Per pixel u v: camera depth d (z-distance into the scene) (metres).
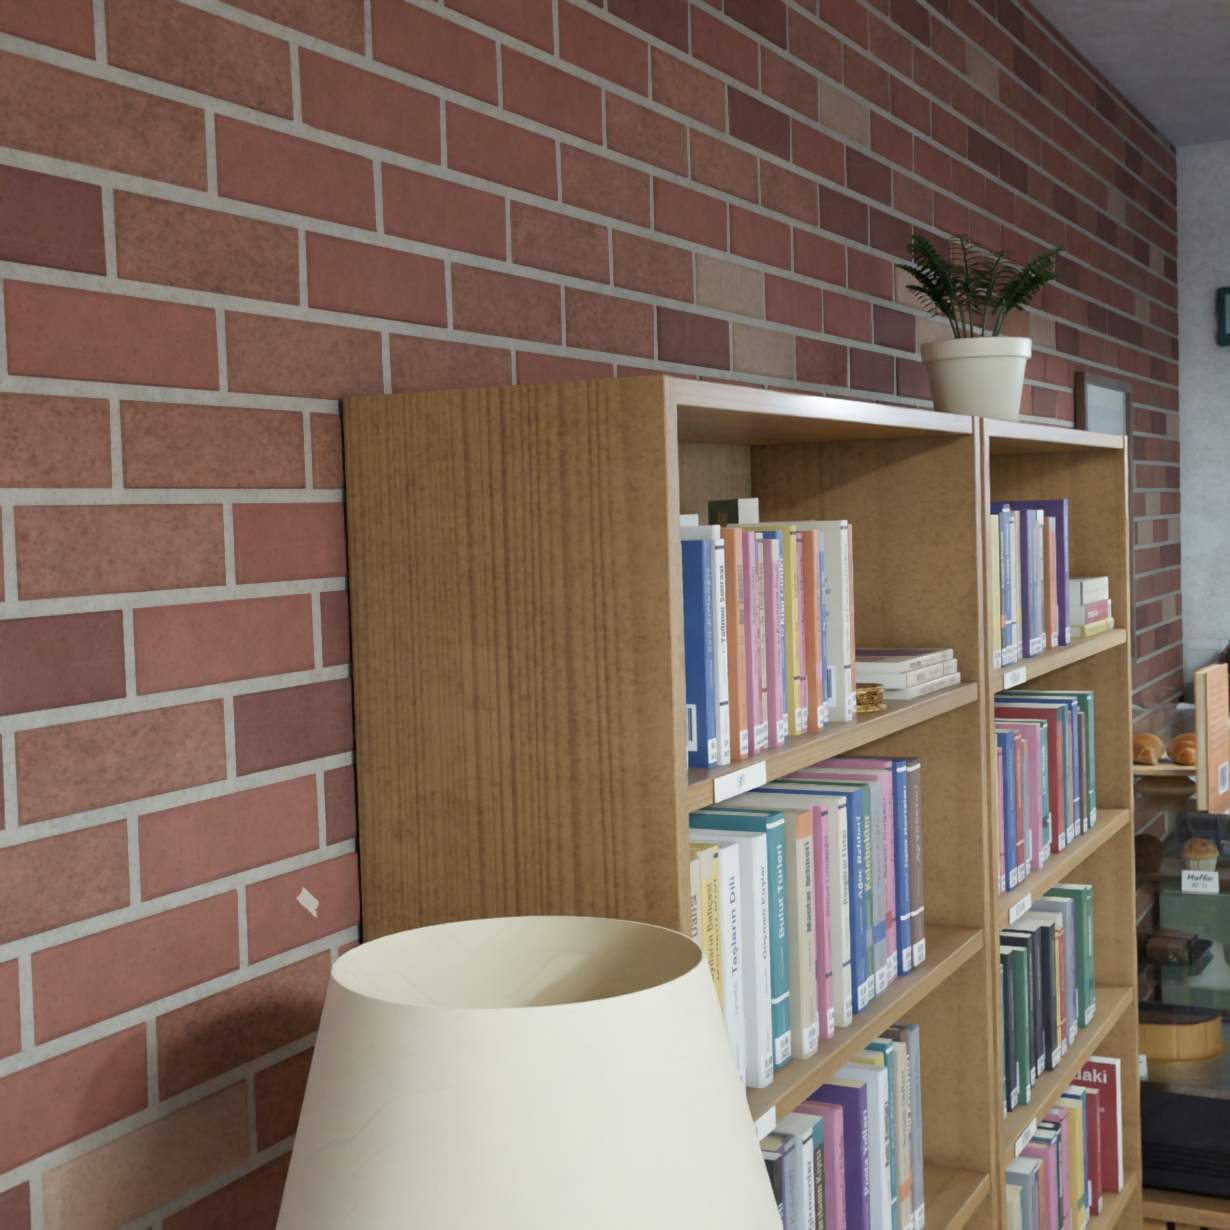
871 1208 1.894
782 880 1.662
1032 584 2.484
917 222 2.966
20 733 1.179
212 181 1.360
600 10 1.939
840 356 2.617
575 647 1.409
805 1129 1.689
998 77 3.433
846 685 1.797
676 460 1.380
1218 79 4.396
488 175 1.720
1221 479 5.208
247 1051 1.387
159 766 1.297
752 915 1.593
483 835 1.458
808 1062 1.669
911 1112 2.002
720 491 2.190
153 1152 1.291
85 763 1.230
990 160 3.369
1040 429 2.452
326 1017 1.118
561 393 1.402
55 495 1.211
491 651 1.444
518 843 1.443
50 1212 1.203
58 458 1.210
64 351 1.215
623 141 1.981
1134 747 3.358
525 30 1.786
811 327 2.510
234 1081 1.377
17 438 1.178
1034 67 3.677
